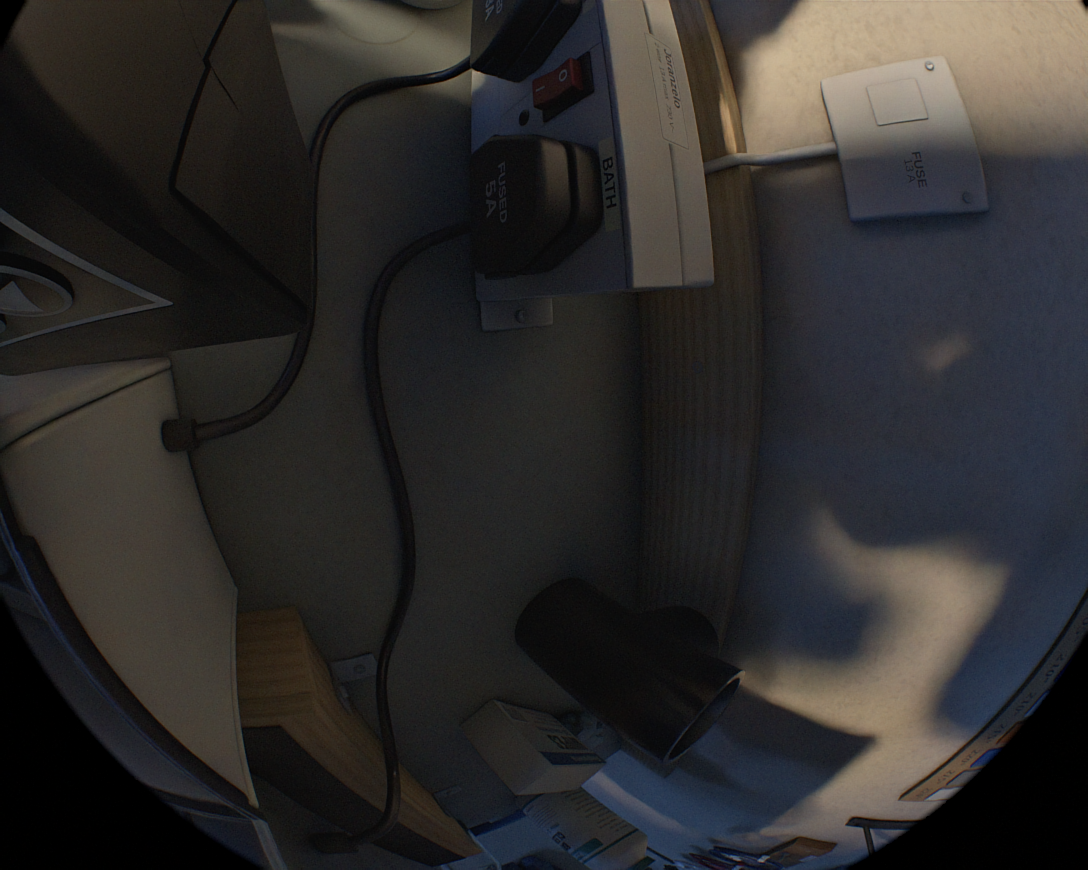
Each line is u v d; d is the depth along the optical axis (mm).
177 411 103
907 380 143
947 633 84
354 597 151
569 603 208
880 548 145
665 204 119
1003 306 94
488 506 202
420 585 175
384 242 169
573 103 121
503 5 111
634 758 282
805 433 195
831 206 173
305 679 85
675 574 253
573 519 241
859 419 167
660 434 264
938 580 105
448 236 169
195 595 66
